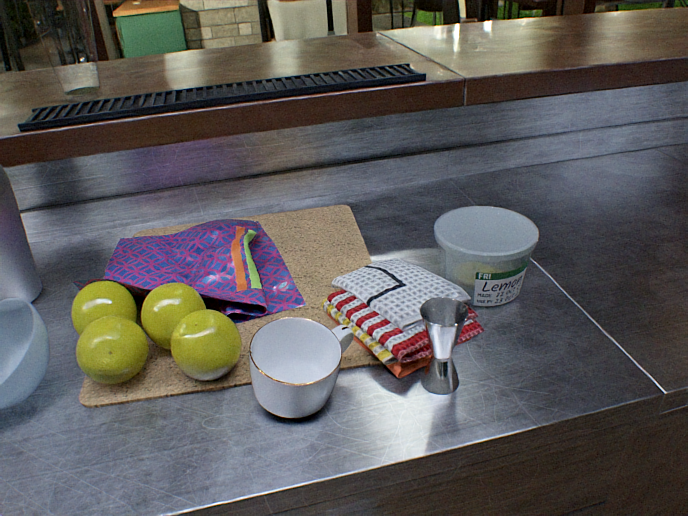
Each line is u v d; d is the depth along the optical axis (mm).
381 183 928
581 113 963
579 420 492
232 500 436
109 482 455
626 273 676
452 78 817
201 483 451
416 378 543
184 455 476
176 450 481
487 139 946
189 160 842
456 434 480
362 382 542
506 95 846
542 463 550
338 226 813
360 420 500
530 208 839
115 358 512
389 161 910
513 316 617
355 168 902
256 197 887
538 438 491
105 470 466
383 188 931
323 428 495
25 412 528
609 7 5556
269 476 454
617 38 1030
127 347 519
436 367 515
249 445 482
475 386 528
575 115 962
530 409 499
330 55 1010
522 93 850
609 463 583
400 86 799
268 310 641
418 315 575
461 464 482
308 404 484
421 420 496
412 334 559
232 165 862
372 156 911
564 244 744
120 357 514
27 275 676
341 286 631
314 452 472
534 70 838
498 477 543
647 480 636
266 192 886
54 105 823
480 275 603
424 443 474
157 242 781
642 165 959
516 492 567
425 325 489
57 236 840
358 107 800
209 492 443
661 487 655
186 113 747
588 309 620
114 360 512
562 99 940
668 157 984
